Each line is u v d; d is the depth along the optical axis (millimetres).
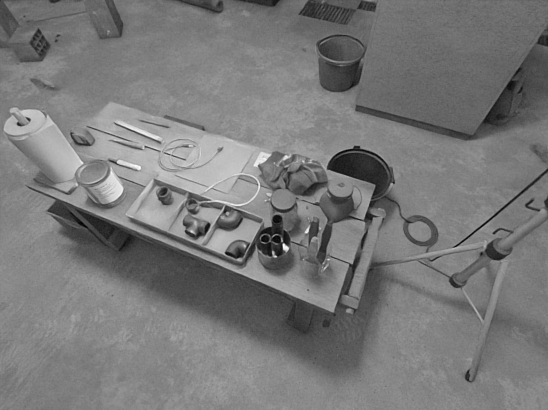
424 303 1443
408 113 1943
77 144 1275
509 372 1295
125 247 1611
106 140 1284
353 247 1024
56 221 1696
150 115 1355
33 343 1381
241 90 2221
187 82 2275
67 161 1118
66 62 2420
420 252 1571
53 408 1255
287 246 1026
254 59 2402
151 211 1103
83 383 1299
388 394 1261
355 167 1686
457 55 1580
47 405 1261
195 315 1431
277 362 1327
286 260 973
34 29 2390
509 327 1384
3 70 2382
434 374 1295
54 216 1509
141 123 1331
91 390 1285
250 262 1003
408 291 1472
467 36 1499
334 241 1036
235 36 2564
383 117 2049
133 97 2201
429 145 1931
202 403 1256
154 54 2455
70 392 1283
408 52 1661
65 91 2245
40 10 2814
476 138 1955
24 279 1532
